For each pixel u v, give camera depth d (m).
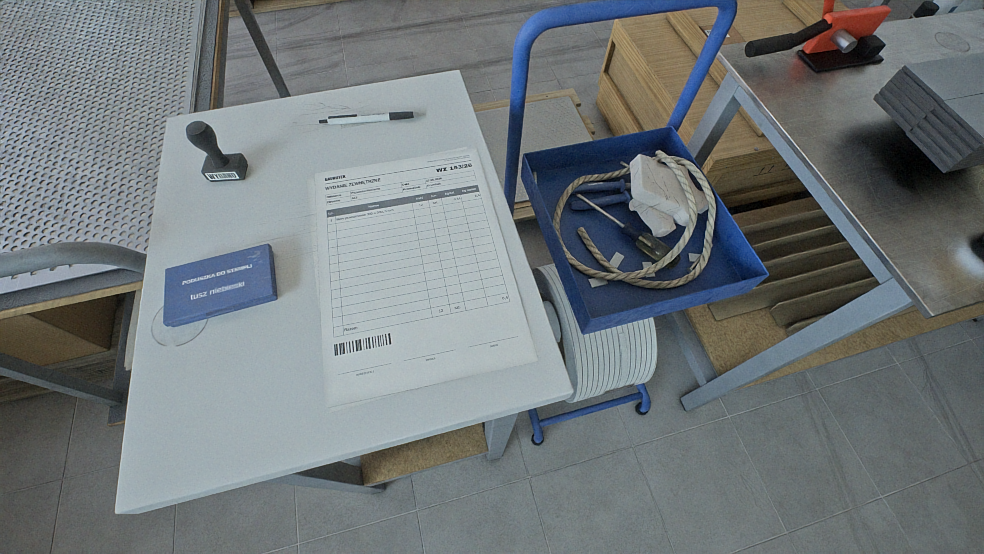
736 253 0.701
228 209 0.513
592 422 1.229
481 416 0.404
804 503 1.134
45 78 0.798
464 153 0.562
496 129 1.618
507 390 0.415
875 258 0.615
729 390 1.019
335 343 0.434
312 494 1.127
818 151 0.660
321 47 2.038
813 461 1.186
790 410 1.253
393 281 0.469
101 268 0.600
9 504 1.096
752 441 1.210
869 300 0.635
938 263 0.565
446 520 1.104
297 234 0.498
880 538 1.096
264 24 2.122
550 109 1.676
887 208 0.608
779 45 0.727
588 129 1.636
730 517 1.117
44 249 0.424
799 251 1.280
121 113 0.753
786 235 1.307
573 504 1.127
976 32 0.832
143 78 0.799
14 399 1.219
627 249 0.727
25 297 0.583
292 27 2.112
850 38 0.722
